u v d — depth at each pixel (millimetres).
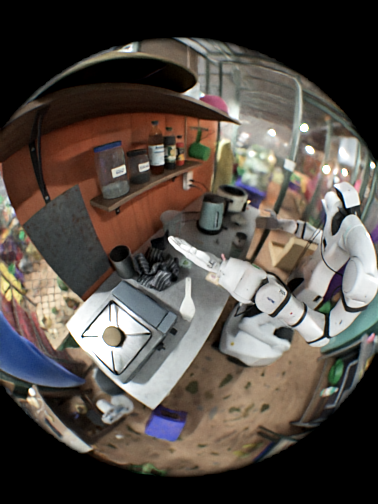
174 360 460
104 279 730
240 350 787
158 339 443
